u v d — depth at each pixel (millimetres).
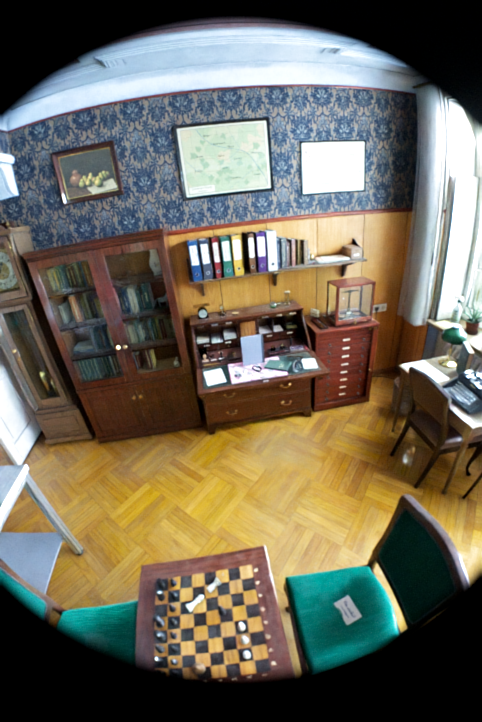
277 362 2393
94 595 1587
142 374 2580
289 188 2425
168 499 2219
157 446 2755
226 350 2731
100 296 2226
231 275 2411
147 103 1997
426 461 2231
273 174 2358
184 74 1913
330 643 951
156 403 2739
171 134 2124
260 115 2141
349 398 2959
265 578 1064
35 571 1507
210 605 991
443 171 2100
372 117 2227
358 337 2650
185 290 2681
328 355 2692
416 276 2661
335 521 1912
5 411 2566
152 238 2090
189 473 2432
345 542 1770
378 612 1019
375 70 1980
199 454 2612
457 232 2304
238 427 2874
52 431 2805
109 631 1041
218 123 2125
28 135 1944
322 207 2530
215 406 2690
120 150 2121
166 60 1695
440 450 1859
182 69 1862
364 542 1749
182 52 1611
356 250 2491
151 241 2103
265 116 2149
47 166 2080
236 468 2430
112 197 2268
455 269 2465
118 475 2474
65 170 2115
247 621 929
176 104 2030
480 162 2044
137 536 1954
